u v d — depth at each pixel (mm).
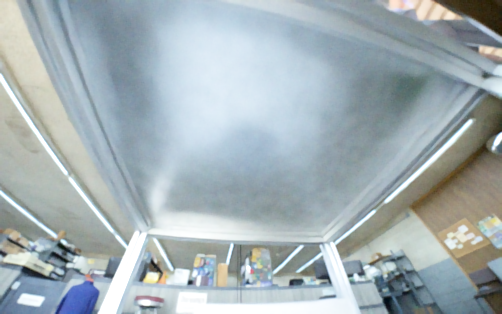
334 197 586
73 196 3370
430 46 241
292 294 2294
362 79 316
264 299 2196
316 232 776
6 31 1410
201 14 244
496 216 2440
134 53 274
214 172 480
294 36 268
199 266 4193
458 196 3069
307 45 277
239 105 349
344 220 635
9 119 2082
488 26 279
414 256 3771
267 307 218
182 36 262
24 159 2609
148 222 640
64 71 242
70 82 254
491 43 599
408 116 373
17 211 3803
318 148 433
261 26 257
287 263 6753
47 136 2271
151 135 390
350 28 222
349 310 227
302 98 342
